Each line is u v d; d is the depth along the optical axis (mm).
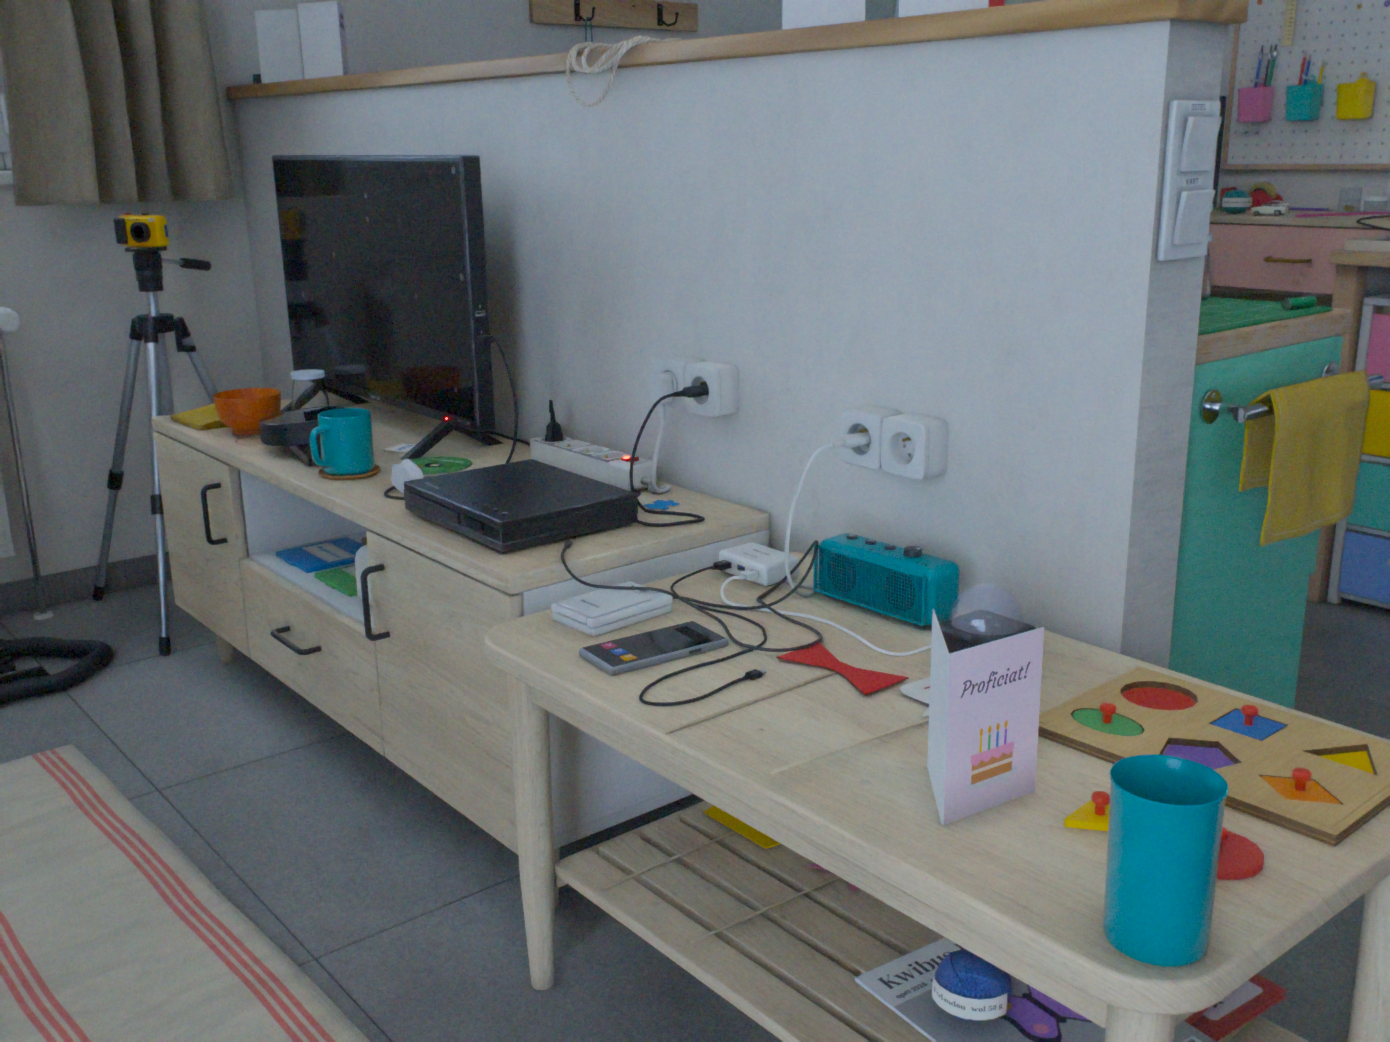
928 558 1523
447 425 2209
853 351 1678
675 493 1946
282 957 1682
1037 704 1107
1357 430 1600
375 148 2573
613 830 1997
